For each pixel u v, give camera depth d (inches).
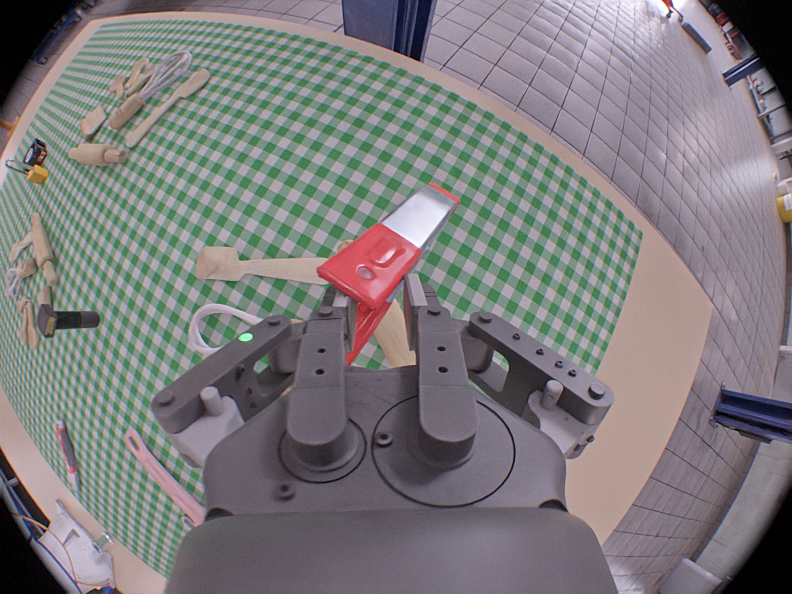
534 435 2.32
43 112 10.51
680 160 46.86
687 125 48.17
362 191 12.48
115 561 10.35
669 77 48.87
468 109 12.95
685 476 45.23
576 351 13.00
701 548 44.58
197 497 11.49
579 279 13.10
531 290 12.89
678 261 13.84
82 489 10.53
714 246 47.10
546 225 13.04
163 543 11.05
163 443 11.46
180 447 2.49
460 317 12.63
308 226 12.29
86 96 11.16
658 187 45.55
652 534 44.30
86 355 11.15
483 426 2.47
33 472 9.74
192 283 11.86
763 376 50.16
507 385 3.65
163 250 11.76
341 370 2.83
